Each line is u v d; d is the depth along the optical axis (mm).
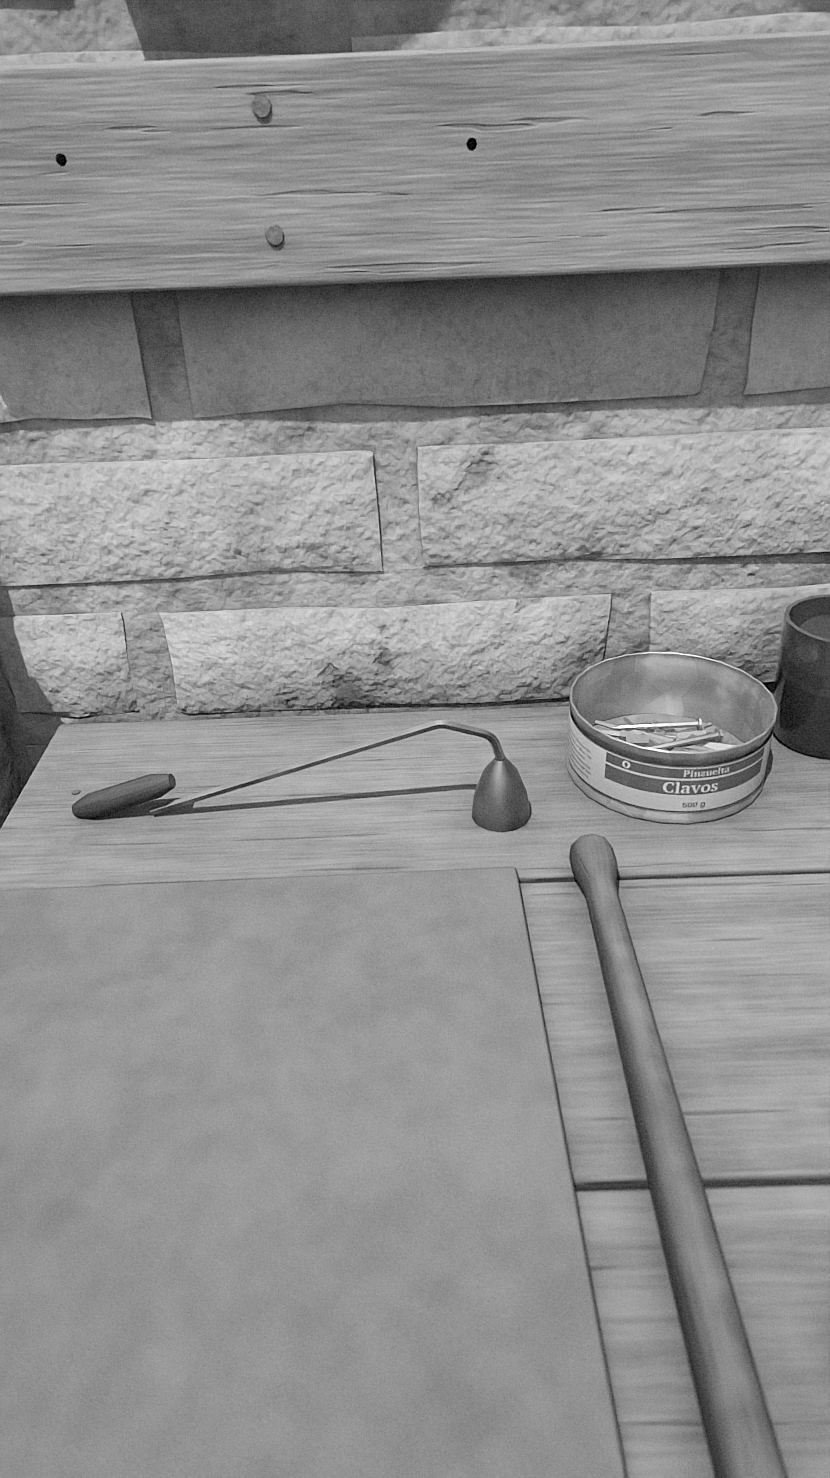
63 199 449
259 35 445
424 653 610
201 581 586
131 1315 303
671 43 421
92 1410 282
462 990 411
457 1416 277
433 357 516
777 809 519
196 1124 360
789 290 501
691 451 543
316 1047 388
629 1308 306
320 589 589
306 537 568
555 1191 333
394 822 521
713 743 548
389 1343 294
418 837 509
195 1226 327
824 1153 348
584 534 569
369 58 422
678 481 552
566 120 435
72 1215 332
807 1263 316
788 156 443
